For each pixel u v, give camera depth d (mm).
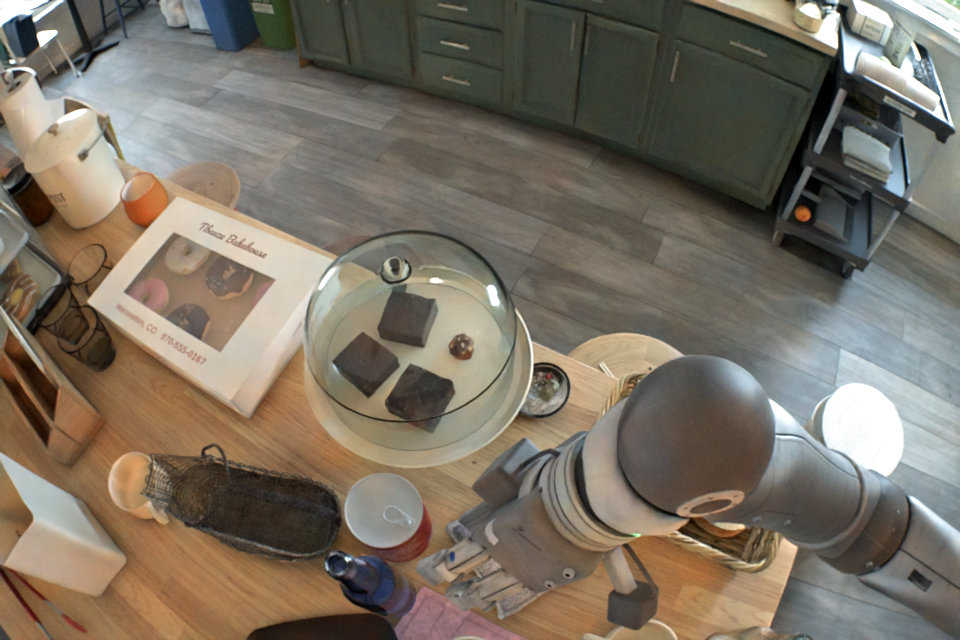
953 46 1525
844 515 321
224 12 2785
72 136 865
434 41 2286
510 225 2188
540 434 761
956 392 1728
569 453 286
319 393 678
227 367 735
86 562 557
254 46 3078
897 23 1430
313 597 634
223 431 760
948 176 1985
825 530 320
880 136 1694
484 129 2515
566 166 2374
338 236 2170
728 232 2173
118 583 617
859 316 1942
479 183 2317
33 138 944
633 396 245
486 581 347
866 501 333
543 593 630
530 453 326
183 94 2830
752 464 212
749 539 665
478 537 314
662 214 2223
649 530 243
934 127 1310
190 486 649
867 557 359
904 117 1941
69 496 635
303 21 2521
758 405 219
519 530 284
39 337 847
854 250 1918
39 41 2682
